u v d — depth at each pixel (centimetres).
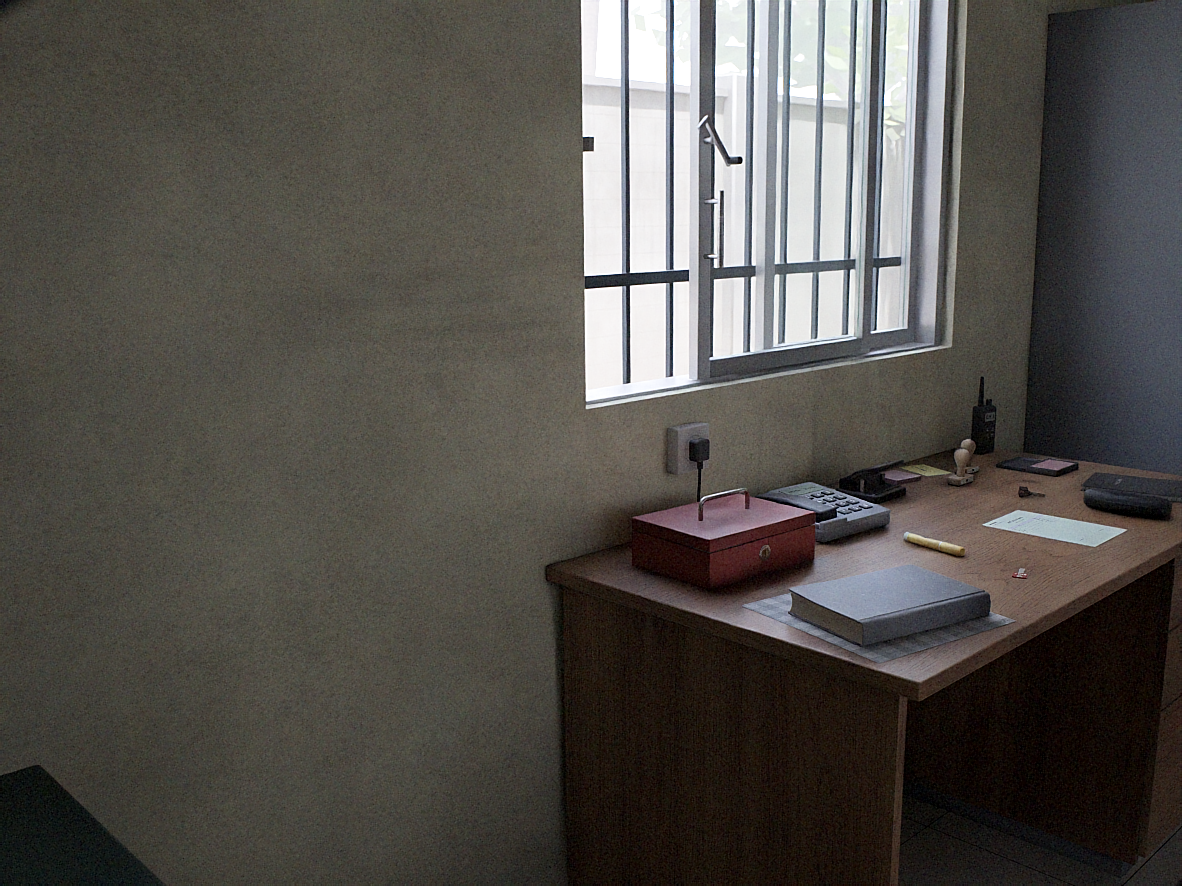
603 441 198.9
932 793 261.5
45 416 134.5
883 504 230.0
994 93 274.2
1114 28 276.0
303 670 163.6
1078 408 296.4
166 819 152.0
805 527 192.0
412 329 168.6
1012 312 295.0
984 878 232.7
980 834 249.3
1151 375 281.9
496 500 184.1
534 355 185.5
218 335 148.0
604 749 192.0
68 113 131.6
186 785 153.4
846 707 154.7
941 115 266.0
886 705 150.0
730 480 224.4
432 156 166.8
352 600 167.8
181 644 150.2
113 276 137.7
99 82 133.4
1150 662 219.2
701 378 221.0
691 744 177.0
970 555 195.6
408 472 171.6
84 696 142.2
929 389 271.5
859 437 253.7
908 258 273.7
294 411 157.1
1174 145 270.2
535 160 180.1
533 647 194.1
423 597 176.7
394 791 177.8
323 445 160.9
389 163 162.0
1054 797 237.6
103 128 134.5
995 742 245.8
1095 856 234.9
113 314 138.3
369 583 169.4
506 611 188.8
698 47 208.5
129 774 147.6
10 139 127.7
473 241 174.0
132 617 145.1
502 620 188.5
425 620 177.5
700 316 218.4
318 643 164.7
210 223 145.2
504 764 193.2
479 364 178.0
